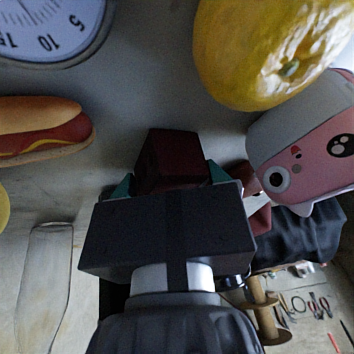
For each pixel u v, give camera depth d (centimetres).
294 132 14.5
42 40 7.7
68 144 12.6
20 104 10.6
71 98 12.7
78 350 66.7
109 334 8.4
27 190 22.2
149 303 9.7
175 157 16.1
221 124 18.5
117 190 18.3
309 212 14.7
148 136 17.2
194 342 7.8
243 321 9.7
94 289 84.5
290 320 190.7
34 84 11.4
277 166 15.3
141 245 11.7
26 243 52.8
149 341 7.7
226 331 8.4
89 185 24.2
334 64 14.9
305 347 181.8
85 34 7.8
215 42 7.3
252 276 175.5
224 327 8.5
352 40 13.4
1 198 16.2
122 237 12.3
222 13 6.7
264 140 16.8
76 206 29.4
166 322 8.1
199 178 16.7
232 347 8.3
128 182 18.7
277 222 154.0
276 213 157.2
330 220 152.3
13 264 47.9
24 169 18.6
